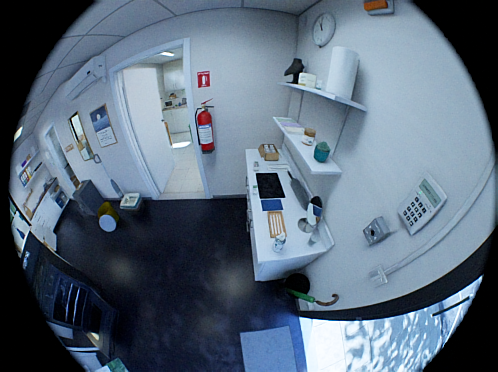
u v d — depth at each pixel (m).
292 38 0.748
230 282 1.276
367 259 0.427
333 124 0.654
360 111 0.437
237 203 2.070
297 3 0.356
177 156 2.969
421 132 0.182
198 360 0.582
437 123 0.111
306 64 0.748
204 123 1.160
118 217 1.623
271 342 0.807
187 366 0.491
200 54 0.806
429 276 0.118
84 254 0.968
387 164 0.351
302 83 0.693
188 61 0.824
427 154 0.176
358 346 0.567
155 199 1.987
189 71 0.898
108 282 0.890
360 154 0.492
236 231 1.738
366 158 0.459
